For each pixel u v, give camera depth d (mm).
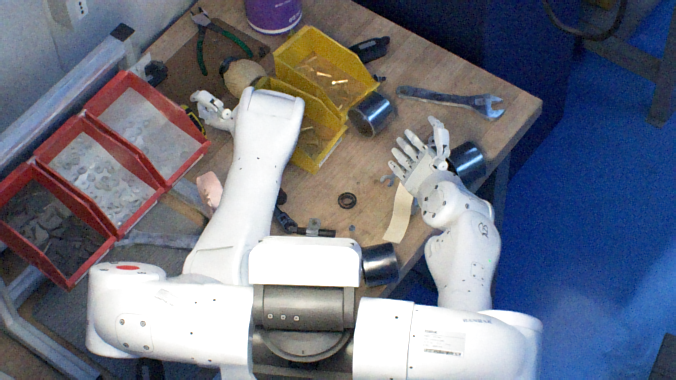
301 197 2445
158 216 2429
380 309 1578
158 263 2372
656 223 3455
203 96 2251
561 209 3492
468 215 2071
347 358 1601
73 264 2060
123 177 2136
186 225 2416
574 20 3315
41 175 2072
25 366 2270
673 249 3408
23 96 2501
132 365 2258
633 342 3261
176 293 1606
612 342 3264
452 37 2943
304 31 2575
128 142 2105
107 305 1621
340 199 2432
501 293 3355
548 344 3268
